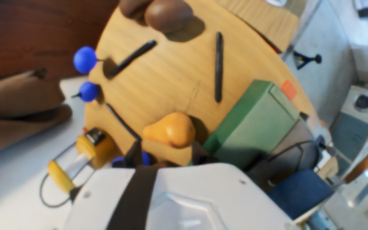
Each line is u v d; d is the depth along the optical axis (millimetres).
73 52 190
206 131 224
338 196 890
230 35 164
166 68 172
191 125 179
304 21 822
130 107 186
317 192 101
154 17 96
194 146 119
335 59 1026
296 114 147
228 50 173
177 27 126
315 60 744
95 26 238
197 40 161
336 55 1001
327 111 1353
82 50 74
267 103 134
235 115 169
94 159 136
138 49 141
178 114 167
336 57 1014
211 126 221
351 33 823
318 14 762
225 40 166
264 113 139
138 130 207
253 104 140
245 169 167
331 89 1208
